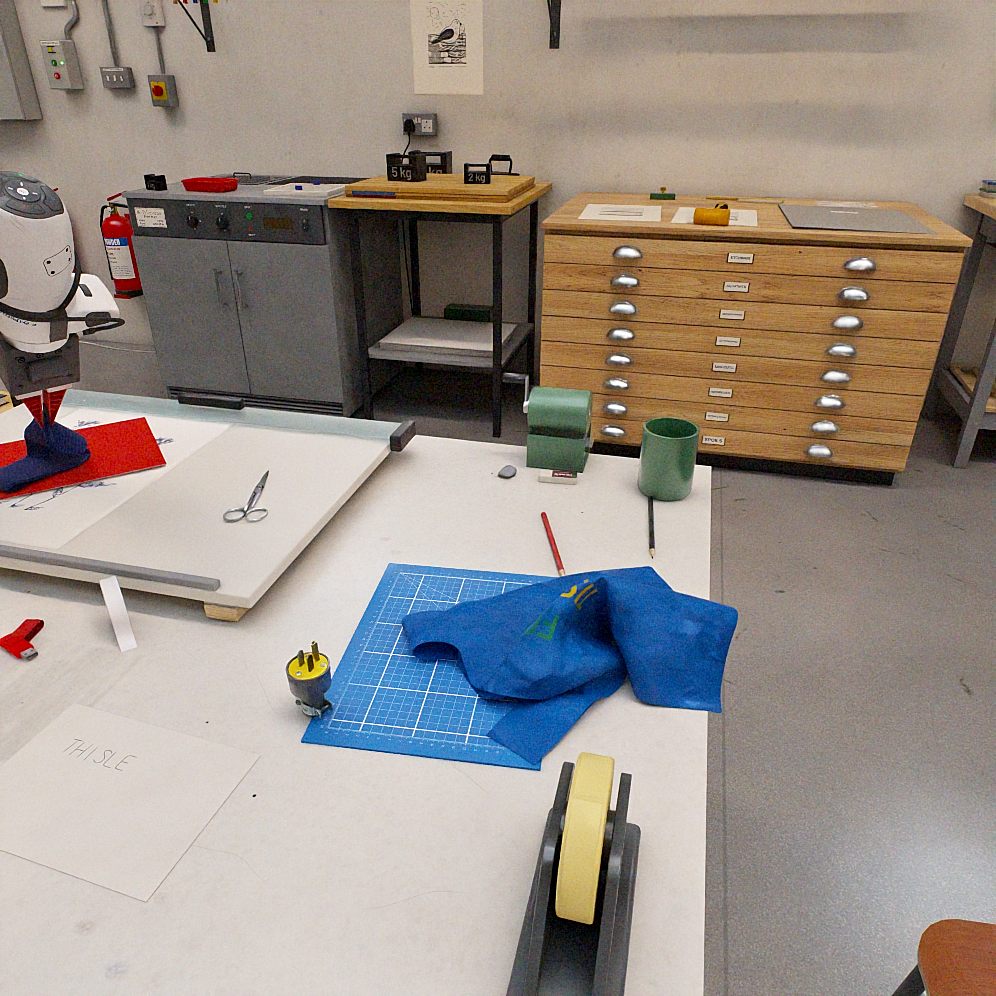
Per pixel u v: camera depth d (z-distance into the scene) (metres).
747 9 2.890
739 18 2.909
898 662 1.919
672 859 0.597
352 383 3.248
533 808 0.639
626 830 0.600
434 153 3.278
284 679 0.778
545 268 2.656
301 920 0.554
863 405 2.602
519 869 0.590
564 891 0.472
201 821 0.627
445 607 0.881
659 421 1.128
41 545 0.923
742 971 1.250
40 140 3.851
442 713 0.732
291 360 3.157
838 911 1.341
